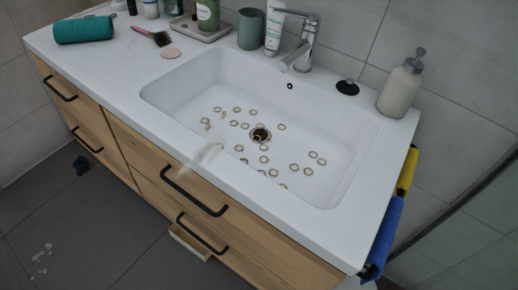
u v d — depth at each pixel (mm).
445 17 499
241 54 744
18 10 975
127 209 1284
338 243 401
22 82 1143
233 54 759
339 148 691
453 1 474
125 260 1122
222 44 768
